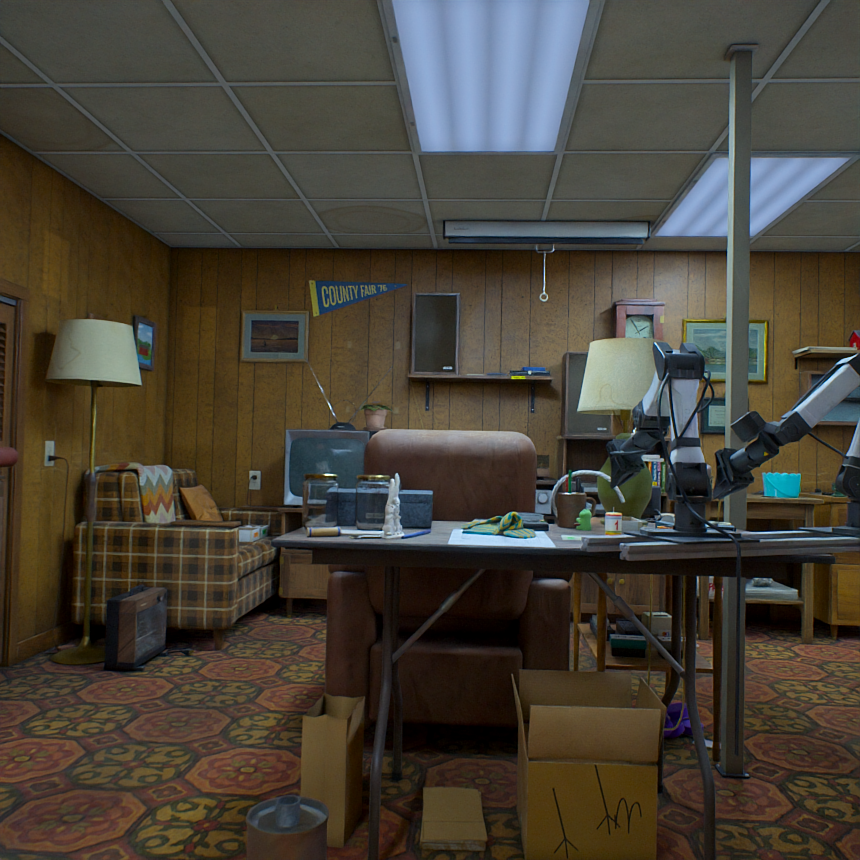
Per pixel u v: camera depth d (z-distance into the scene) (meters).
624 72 2.550
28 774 2.212
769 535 1.815
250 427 4.827
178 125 3.049
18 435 3.307
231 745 2.463
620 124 2.948
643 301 4.594
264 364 4.833
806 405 1.873
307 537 1.780
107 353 3.354
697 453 1.669
